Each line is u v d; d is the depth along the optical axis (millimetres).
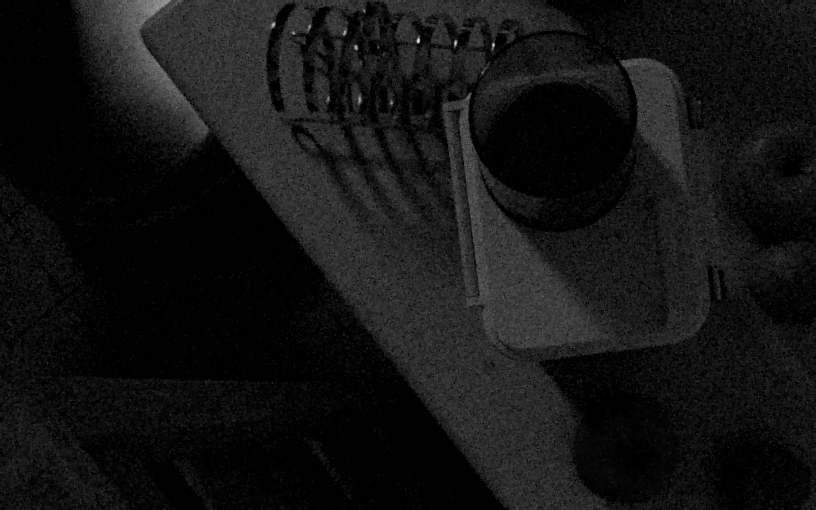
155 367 1430
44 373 1442
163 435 383
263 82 538
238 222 1297
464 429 526
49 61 1152
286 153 536
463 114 347
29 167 1157
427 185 530
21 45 1102
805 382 514
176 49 542
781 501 461
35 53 1126
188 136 1144
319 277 1416
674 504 517
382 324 530
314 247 535
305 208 535
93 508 278
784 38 519
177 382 425
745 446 485
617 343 341
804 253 464
